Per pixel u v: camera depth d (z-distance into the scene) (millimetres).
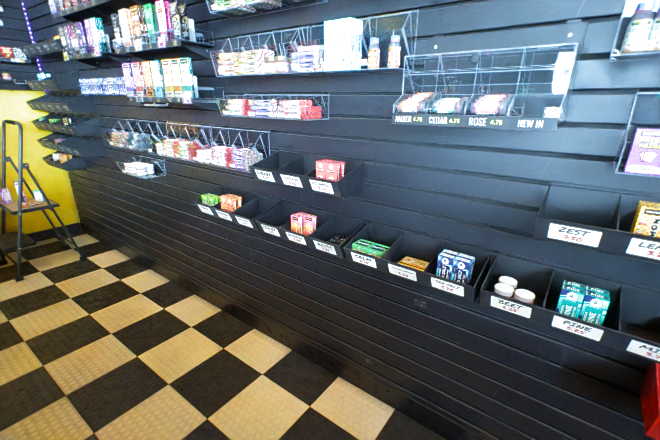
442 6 974
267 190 1599
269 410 1456
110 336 1898
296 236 1326
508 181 973
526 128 749
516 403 1134
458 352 1214
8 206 2501
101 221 3004
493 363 1146
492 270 1019
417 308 1269
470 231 1075
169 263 2421
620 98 791
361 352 1506
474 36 926
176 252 2314
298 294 1663
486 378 1176
